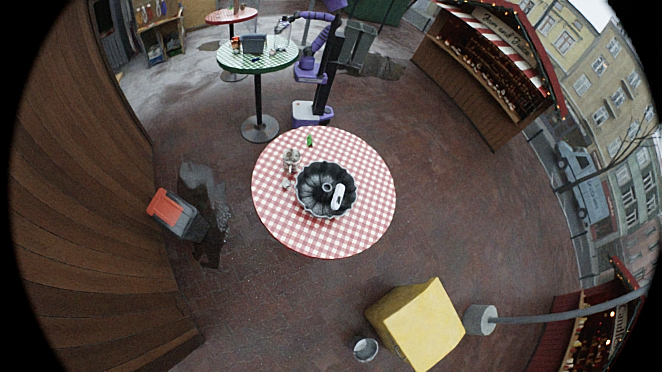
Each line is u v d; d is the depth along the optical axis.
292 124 2.178
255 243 1.645
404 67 4.070
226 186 1.789
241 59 1.168
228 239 1.587
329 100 2.715
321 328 1.456
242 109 2.250
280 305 1.465
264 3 4.558
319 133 1.019
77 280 0.236
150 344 0.510
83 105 0.422
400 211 2.198
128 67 2.056
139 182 1.204
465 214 2.484
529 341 1.744
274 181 0.836
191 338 0.946
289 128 2.298
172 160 1.712
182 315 1.044
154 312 0.733
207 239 1.525
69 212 0.306
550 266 2.767
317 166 0.850
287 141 0.945
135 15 1.096
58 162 0.242
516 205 3.087
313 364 1.275
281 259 1.648
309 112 2.160
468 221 2.445
